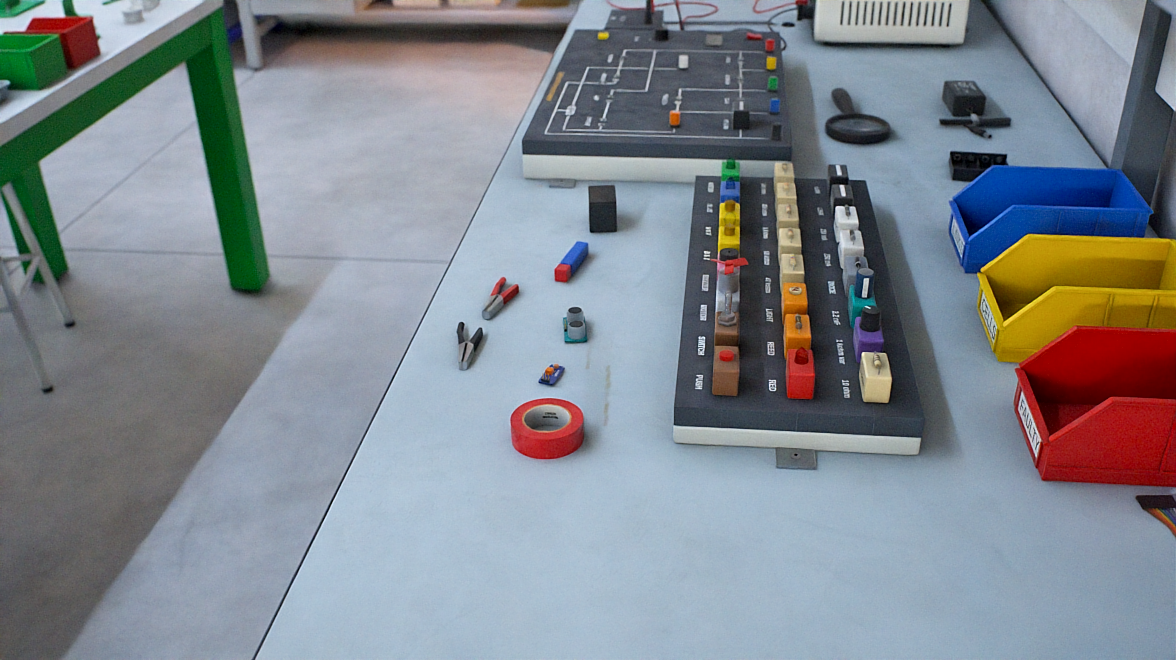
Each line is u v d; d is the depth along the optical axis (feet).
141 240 11.017
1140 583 2.408
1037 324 3.126
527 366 3.235
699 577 2.459
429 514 2.665
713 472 2.784
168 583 6.751
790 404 2.827
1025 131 4.817
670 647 2.282
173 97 14.922
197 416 8.311
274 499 7.439
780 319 3.203
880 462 2.805
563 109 4.680
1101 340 2.882
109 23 8.053
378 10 16.102
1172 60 3.586
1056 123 4.897
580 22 6.505
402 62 16.062
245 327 9.461
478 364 3.250
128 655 6.246
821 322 3.183
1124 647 2.250
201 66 8.927
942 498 2.676
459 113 14.081
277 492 7.504
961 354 3.242
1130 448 2.648
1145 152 3.837
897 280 3.647
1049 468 2.698
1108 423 2.620
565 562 2.510
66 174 12.598
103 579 6.791
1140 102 3.753
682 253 3.850
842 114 4.906
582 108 4.686
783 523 2.610
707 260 3.537
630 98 4.786
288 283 10.146
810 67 5.664
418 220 11.282
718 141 4.318
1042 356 2.926
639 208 4.186
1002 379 3.122
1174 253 3.273
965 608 2.358
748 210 3.864
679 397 2.866
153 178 12.427
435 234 10.985
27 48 6.930
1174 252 3.273
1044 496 2.673
